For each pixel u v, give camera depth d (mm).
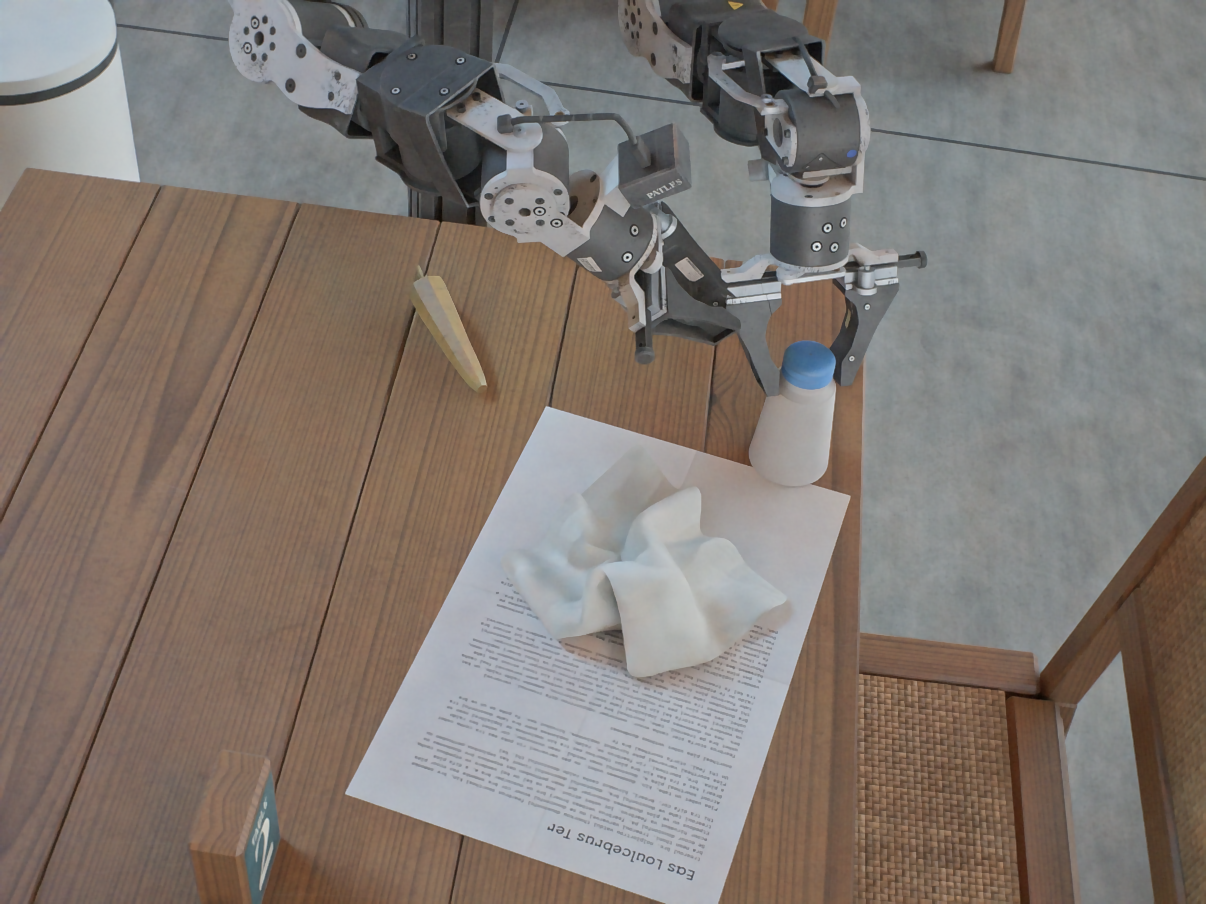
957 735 1527
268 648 1171
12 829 1062
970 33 3137
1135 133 2959
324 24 1172
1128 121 2982
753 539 1269
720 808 1110
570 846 1083
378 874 1061
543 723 1145
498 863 1072
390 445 1308
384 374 1360
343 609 1199
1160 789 1306
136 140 2745
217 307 1399
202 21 2987
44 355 1348
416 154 1121
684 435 1338
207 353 1362
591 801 1107
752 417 1357
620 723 1149
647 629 1157
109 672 1148
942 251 2698
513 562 1220
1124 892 1938
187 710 1132
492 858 1074
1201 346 2589
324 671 1162
